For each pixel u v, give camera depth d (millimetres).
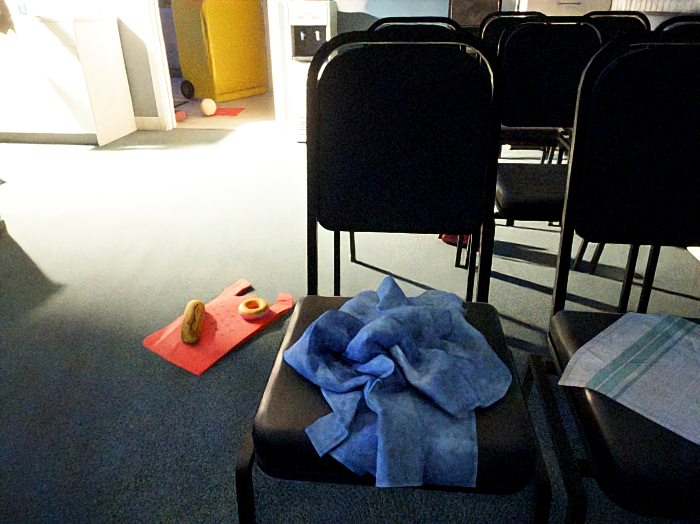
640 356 832
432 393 708
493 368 779
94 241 2377
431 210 984
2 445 1280
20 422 1350
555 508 1112
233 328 1713
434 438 676
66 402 1417
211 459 1237
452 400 709
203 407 1396
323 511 1109
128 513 1107
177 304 1875
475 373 754
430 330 819
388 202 987
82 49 3693
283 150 3819
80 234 2450
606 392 756
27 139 4081
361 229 1009
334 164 979
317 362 762
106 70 3989
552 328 952
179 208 2752
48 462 1232
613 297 1900
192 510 1113
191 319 1674
